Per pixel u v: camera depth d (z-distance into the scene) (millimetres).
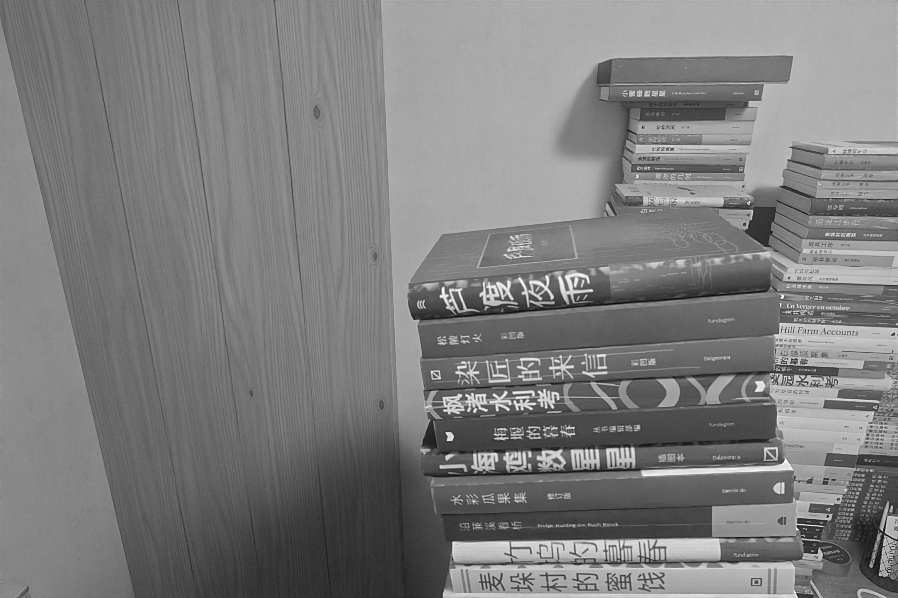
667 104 1119
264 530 1747
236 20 1290
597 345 362
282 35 1287
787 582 396
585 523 405
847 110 1228
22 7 1345
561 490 396
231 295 1509
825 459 1113
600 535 406
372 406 1558
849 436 1091
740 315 343
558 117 1310
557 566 422
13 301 1425
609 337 359
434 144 1366
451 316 377
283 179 1391
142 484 1754
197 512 1760
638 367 362
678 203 986
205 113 1366
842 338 1026
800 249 1022
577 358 365
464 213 1409
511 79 1298
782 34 1200
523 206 1384
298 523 1720
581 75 1276
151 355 1604
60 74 1383
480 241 458
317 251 1438
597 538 408
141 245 1499
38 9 1341
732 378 358
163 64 1343
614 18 1232
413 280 382
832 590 1239
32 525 1506
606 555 408
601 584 418
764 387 357
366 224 1399
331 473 1646
